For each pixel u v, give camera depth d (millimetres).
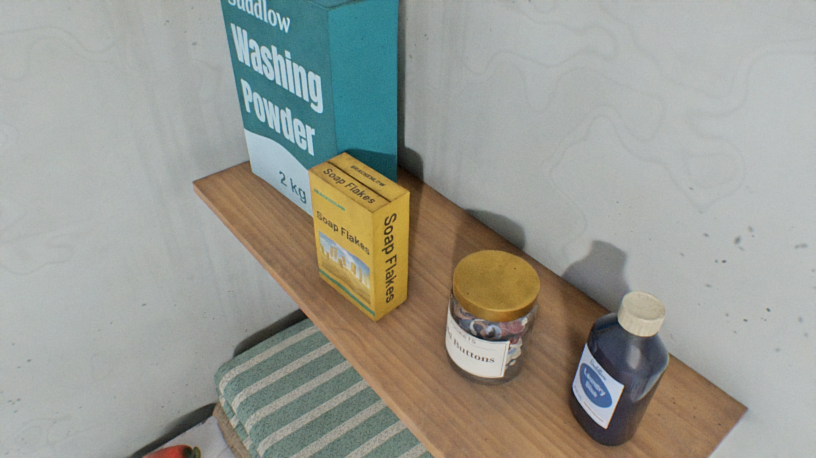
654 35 450
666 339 560
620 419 462
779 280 449
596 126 526
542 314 597
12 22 580
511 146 620
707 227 479
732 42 407
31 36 596
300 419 839
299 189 703
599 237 575
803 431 485
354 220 528
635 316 412
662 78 459
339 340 567
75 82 645
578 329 583
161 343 913
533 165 606
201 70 733
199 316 936
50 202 692
